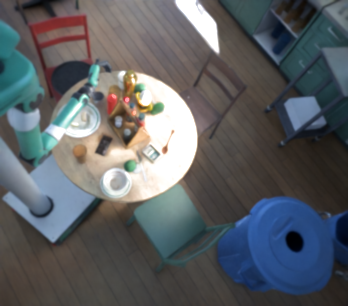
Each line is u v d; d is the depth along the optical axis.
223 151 2.776
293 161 2.903
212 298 2.231
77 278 2.091
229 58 3.278
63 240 2.093
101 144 1.735
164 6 3.389
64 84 2.172
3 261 2.036
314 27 2.700
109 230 2.268
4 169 1.165
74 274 2.097
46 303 1.992
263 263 1.680
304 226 1.811
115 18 3.153
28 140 1.199
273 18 3.279
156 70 2.990
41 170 2.045
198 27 3.370
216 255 2.368
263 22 3.210
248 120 2.989
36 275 2.044
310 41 2.804
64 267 2.101
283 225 1.792
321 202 2.782
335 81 2.169
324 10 2.534
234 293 2.280
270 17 3.209
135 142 1.749
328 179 2.906
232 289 2.289
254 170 2.765
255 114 3.038
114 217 2.316
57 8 3.038
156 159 1.733
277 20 3.394
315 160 2.966
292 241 2.181
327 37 2.652
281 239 1.744
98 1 3.199
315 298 2.401
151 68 2.987
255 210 1.825
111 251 2.211
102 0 3.221
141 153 1.772
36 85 0.936
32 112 1.086
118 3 3.252
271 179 2.765
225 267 2.255
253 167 2.776
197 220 1.978
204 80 3.074
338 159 3.035
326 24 2.605
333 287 2.471
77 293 2.054
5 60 0.880
